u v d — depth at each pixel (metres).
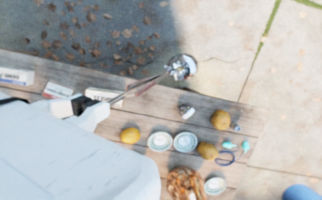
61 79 0.643
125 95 0.203
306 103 1.699
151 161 0.090
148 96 0.692
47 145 0.095
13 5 1.267
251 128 0.772
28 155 0.088
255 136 0.784
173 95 0.702
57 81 0.643
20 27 1.300
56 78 0.640
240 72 1.561
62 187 0.074
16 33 1.305
